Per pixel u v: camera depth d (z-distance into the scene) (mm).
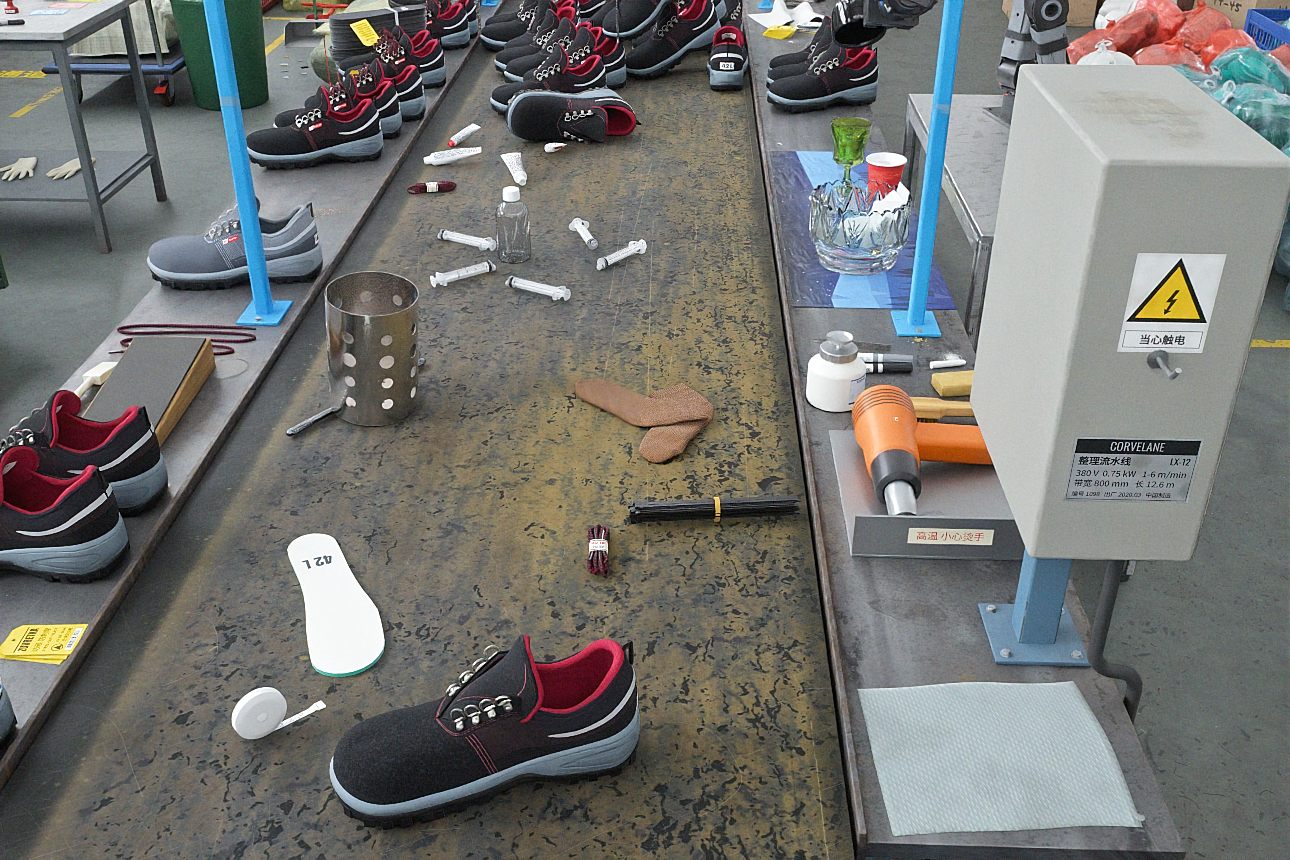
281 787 1196
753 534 1559
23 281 4109
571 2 3717
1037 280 1147
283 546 1537
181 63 5819
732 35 3354
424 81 3332
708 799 1183
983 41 7007
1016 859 1143
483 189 2659
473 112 3155
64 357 3634
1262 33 6116
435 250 2364
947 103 1885
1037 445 1136
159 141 5413
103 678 1329
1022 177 1205
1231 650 2515
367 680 1327
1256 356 3642
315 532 1562
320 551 1519
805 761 1226
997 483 1654
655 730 1262
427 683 1323
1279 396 3433
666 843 1138
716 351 1997
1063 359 1063
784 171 2757
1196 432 1084
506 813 1168
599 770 1196
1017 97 1229
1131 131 1031
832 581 1476
